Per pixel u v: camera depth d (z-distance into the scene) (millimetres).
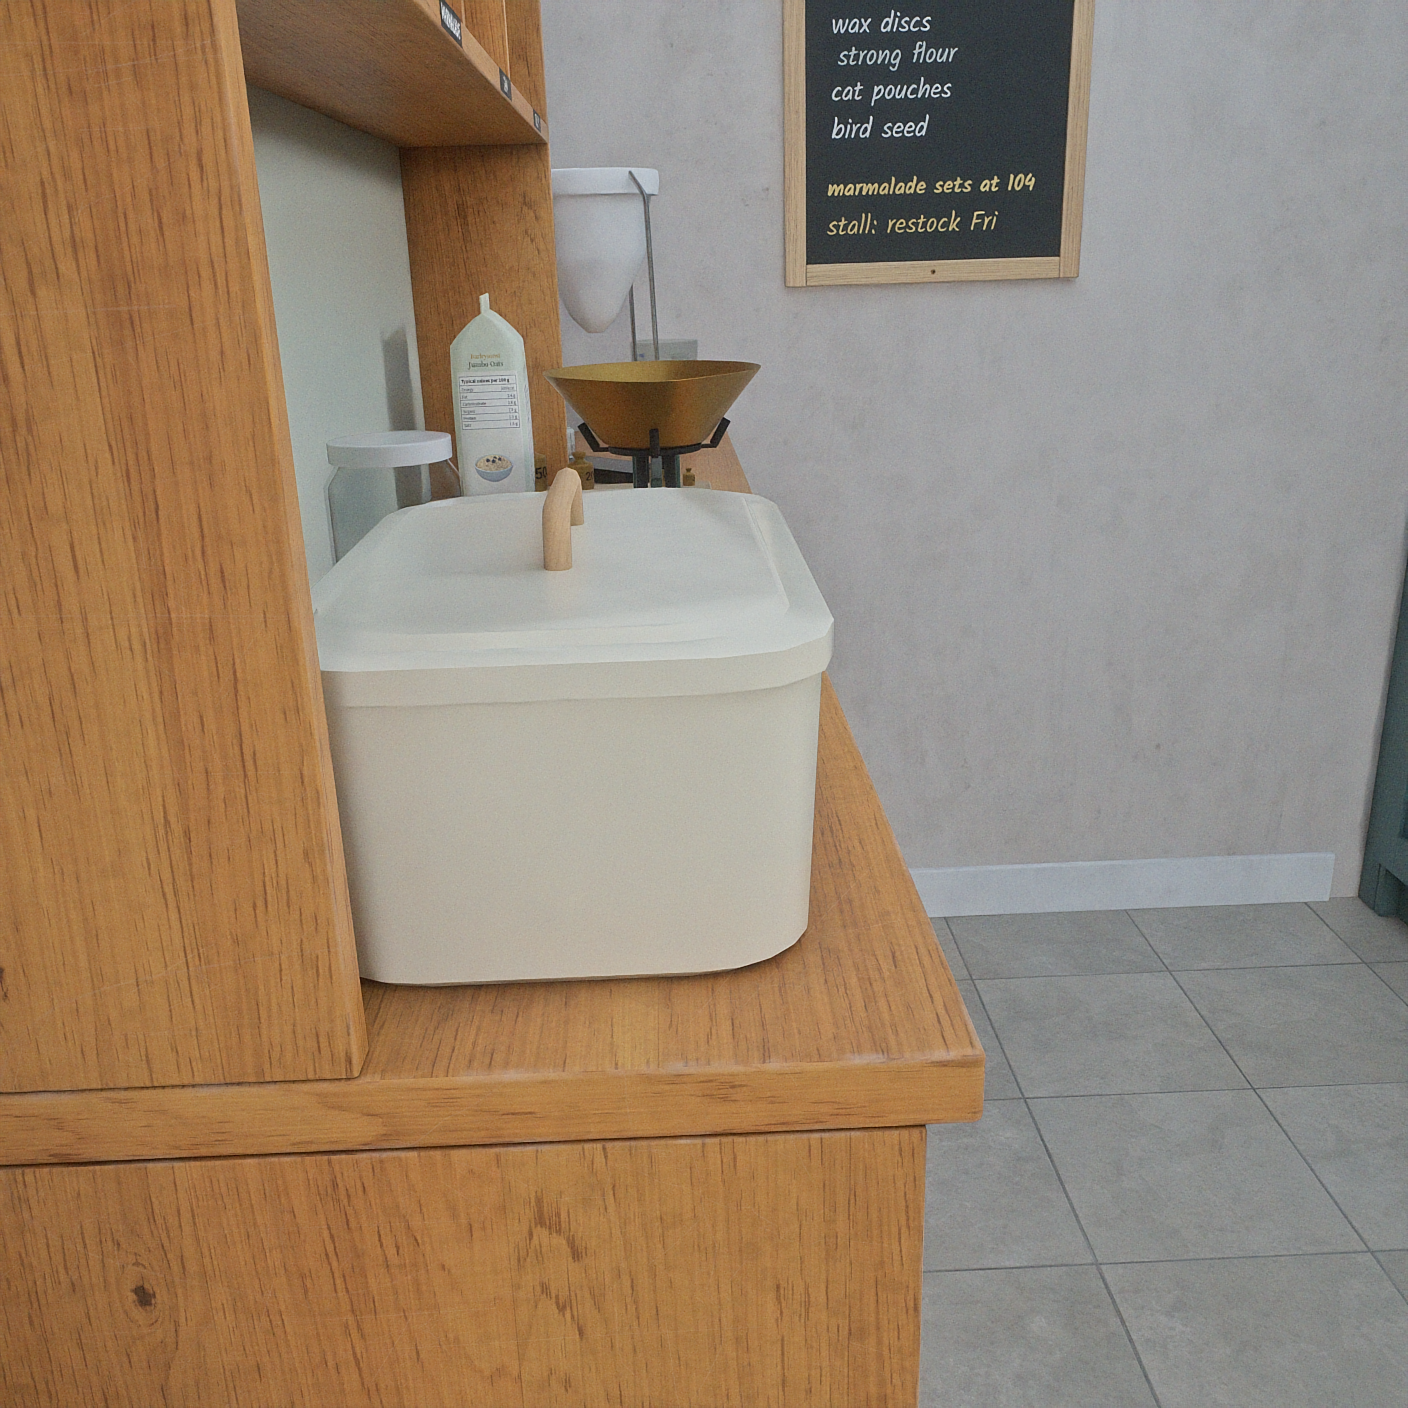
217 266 367
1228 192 2063
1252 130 2035
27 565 393
